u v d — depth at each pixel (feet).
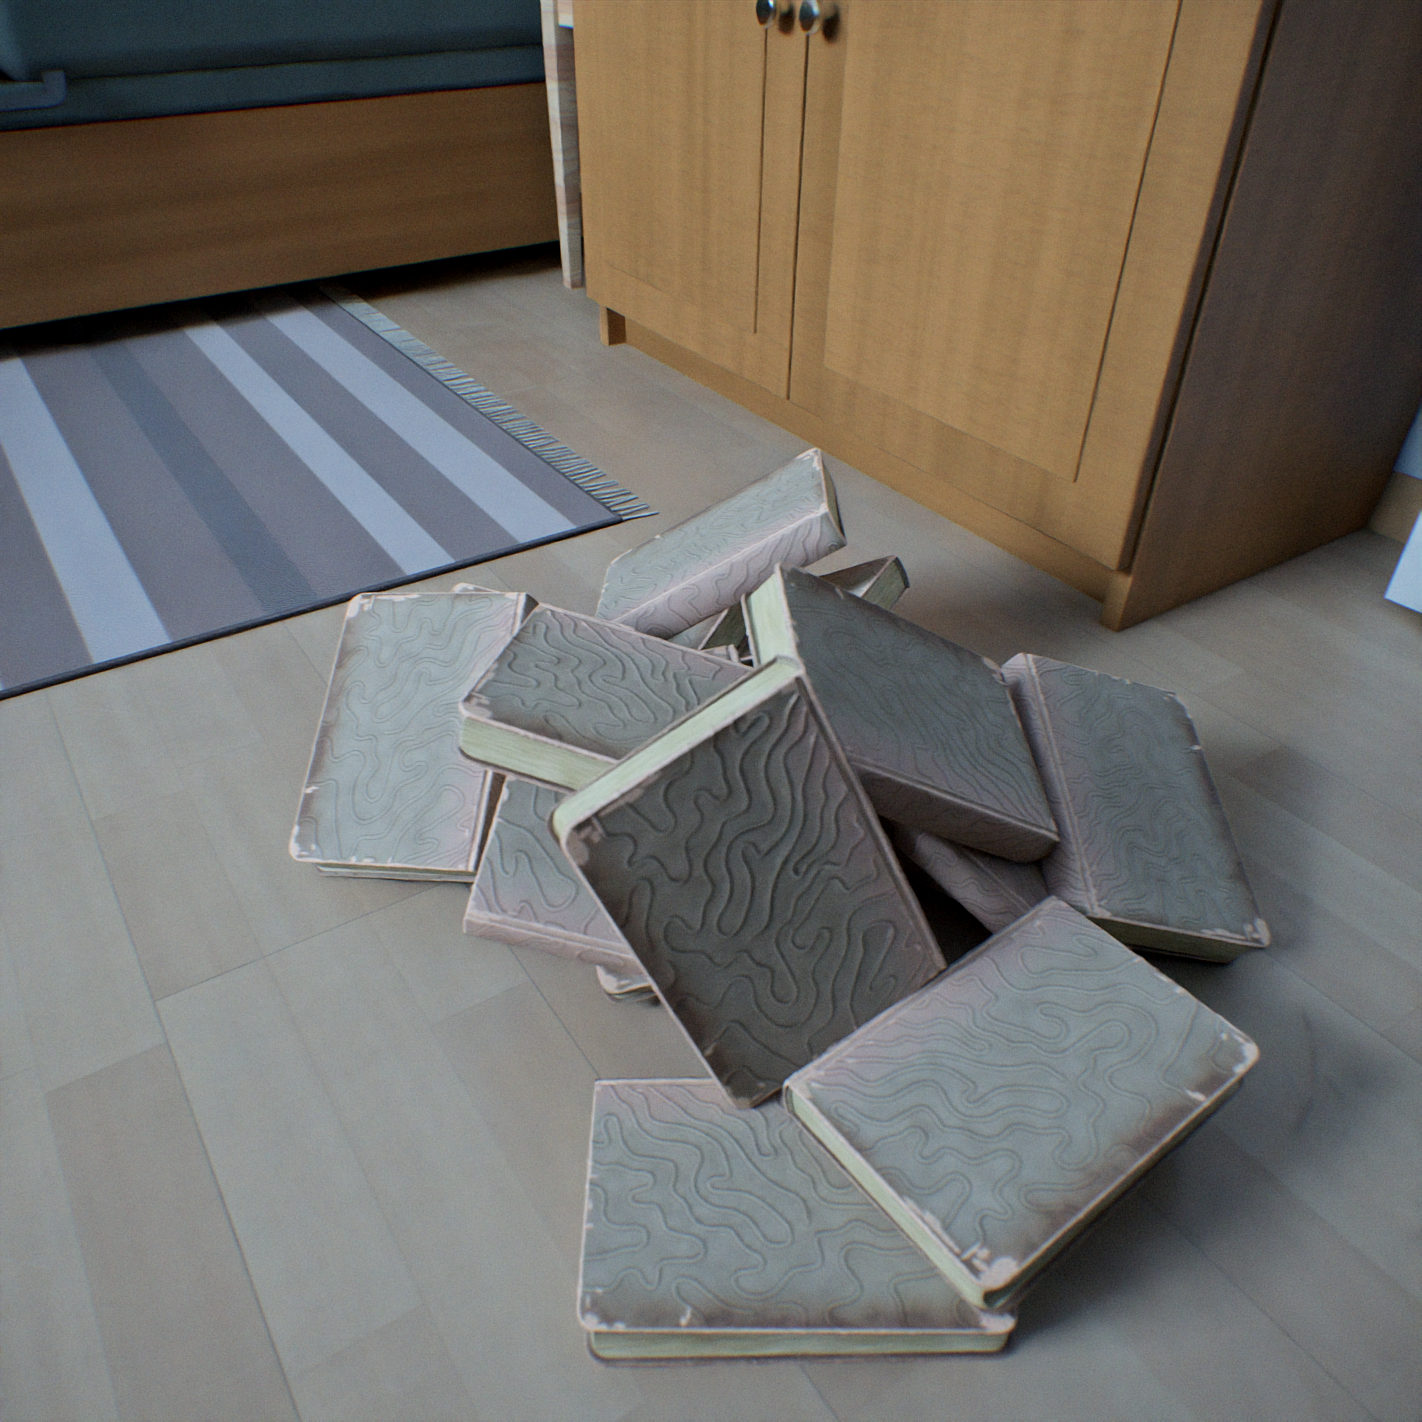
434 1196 1.861
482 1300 1.726
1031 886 2.173
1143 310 2.738
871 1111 1.755
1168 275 2.653
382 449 4.193
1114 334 2.828
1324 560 3.561
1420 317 3.238
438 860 2.294
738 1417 1.596
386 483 3.963
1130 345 2.800
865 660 2.042
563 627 2.180
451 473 4.028
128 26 4.486
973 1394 1.620
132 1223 1.824
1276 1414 1.599
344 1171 1.897
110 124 4.670
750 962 1.769
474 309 5.579
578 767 1.922
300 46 4.845
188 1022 2.141
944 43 2.957
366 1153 1.923
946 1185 1.657
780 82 3.536
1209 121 2.455
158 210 4.917
